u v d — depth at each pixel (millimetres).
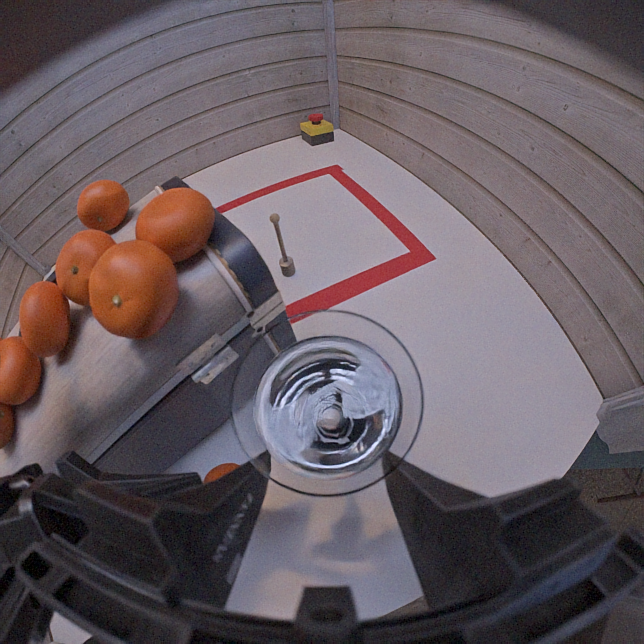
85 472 74
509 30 122
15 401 84
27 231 363
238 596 163
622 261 156
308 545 200
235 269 146
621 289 167
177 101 388
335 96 535
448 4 149
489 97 219
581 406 226
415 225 402
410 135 417
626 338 172
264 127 556
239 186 503
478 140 287
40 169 292
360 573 178
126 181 476
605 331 205
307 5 290
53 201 371
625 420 335
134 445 162
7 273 323
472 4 127
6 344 86
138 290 94
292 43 372
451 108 290
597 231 178
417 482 71
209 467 248
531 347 282
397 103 386
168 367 143
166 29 232
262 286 162
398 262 365
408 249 376
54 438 97
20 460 81
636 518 411
